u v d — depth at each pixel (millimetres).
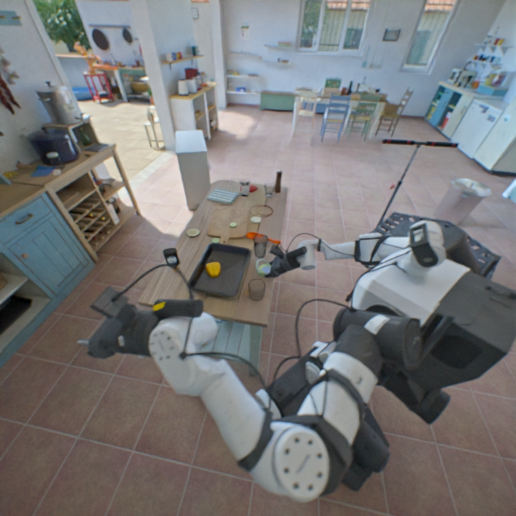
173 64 3993
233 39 6228
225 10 5869
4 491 1215
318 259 2503
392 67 6063
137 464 1302
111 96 7116
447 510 1206
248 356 1517
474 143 4529
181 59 3928
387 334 431
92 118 5960
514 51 4619
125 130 5357
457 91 5281
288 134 5447
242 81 6846
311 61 6262
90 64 6505
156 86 3831
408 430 1445
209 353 353
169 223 2891
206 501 1208
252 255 1301
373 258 909
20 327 1770
